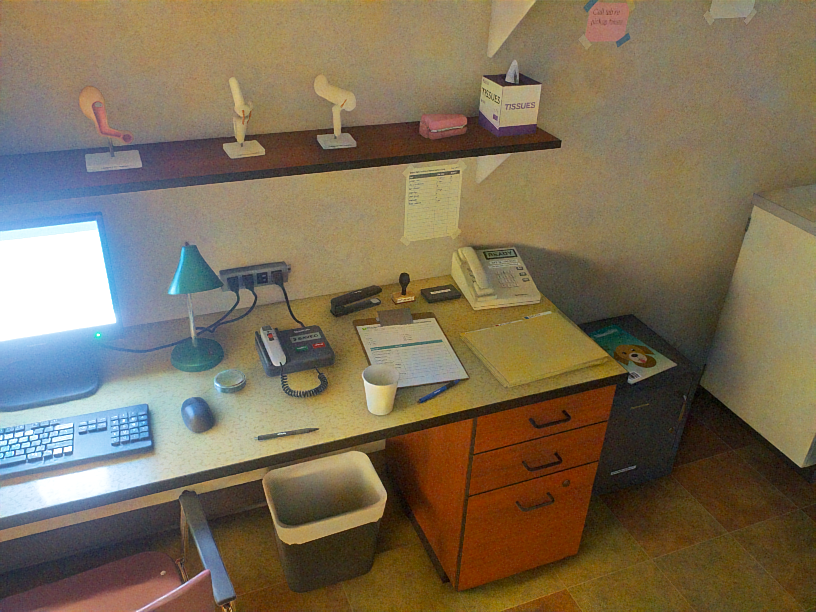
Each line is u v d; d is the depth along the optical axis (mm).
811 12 2256
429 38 1839
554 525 2070
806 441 2448
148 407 1615
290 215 1935
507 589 2143
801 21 2258
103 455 1478
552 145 1842
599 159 2228
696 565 2244
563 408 1833
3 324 1566
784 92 2376
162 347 1810
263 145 1724
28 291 1552
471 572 2031
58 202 1698
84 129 1642
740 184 2508
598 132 2177
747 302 2587
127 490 1426
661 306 2664
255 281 1956
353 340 1898
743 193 2535
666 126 2262
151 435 1538
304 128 1832
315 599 2089
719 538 2340
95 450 1488
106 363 1772
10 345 1592
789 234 2378
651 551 2284
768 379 2555
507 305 2064
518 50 1947
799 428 2466
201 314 1980
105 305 1631
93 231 1541
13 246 1495
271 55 1715
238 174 1574
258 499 2382
